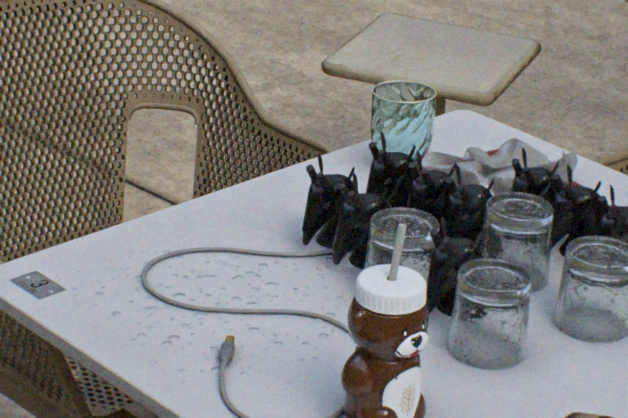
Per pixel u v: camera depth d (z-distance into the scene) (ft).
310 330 5.893
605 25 16.275
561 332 5.970
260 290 6.132
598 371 5.745
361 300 5.160
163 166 12.887
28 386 7.301
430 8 16.460
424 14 16.294
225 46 15.248
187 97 8.534
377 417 5.256
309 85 14.511
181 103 8.545
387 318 5.131
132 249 6.367
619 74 15.121
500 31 15.973
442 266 5.892
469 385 5.622
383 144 6.624
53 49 8.303
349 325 5.218
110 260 6.280
